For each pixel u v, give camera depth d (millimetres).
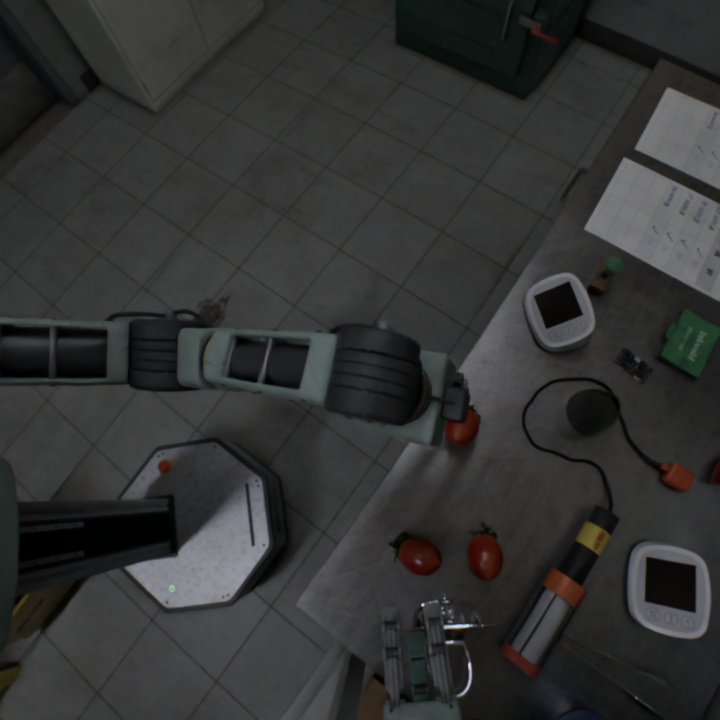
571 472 746
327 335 394
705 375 774
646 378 780
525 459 759
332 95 2146
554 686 652
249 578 1285
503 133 1998
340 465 1617
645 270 844
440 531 736
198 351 496
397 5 2025
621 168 915
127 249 1972
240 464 1387
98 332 530
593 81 2056
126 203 2051
